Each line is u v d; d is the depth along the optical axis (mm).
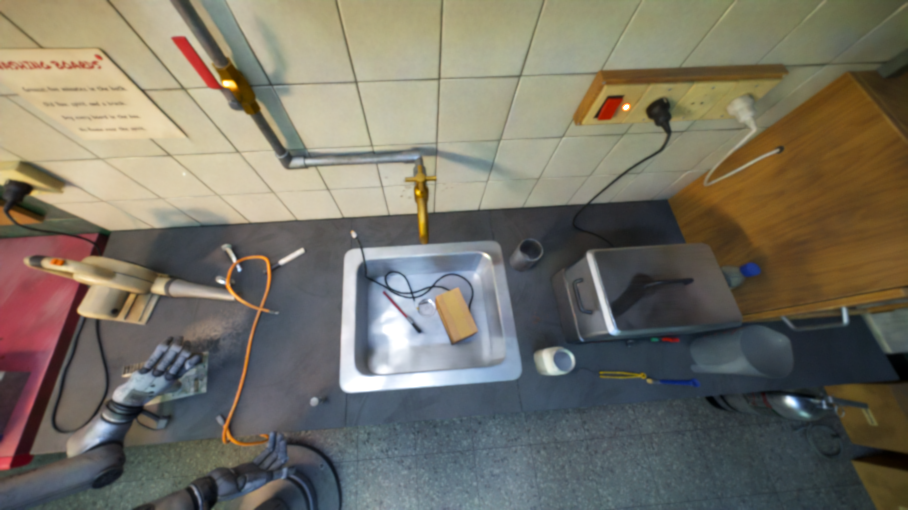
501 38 450
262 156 645
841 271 574
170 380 630
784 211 657
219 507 1336
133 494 1349
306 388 737
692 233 881
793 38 484
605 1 413
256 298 820
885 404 1356
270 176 709
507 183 810
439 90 528
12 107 496
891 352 795
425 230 597
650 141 693
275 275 846
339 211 882
